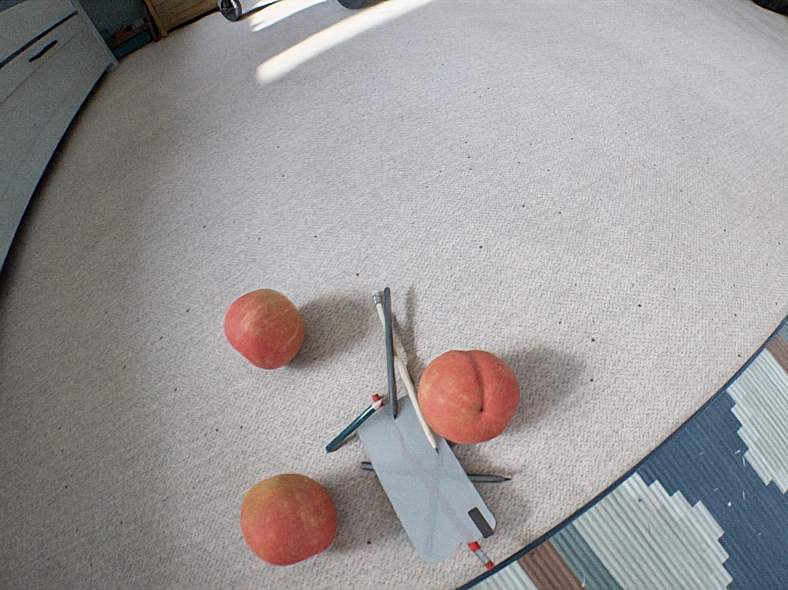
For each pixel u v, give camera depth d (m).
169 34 1.045
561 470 0.291
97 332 0.332
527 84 0.614
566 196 0.463
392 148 0.511
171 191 0.476
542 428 0.312
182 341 0.339
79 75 0.679
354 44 0.731
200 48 0.853
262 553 0.179
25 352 0.298
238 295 0.376
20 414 0.249
